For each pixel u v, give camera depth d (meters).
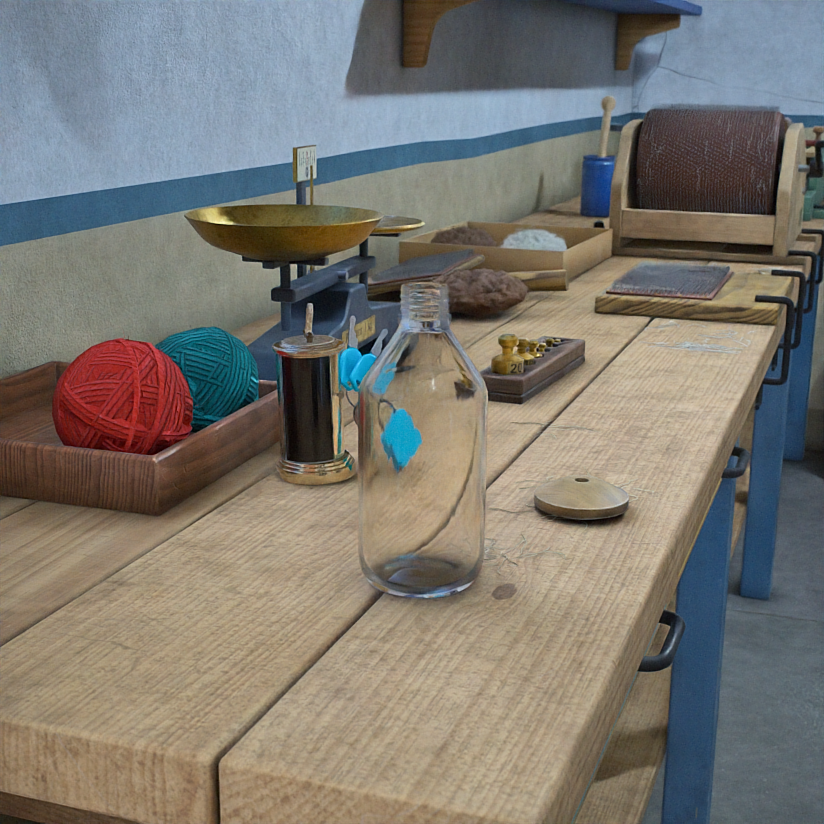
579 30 3.082
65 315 1.225
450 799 0.542
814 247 2.319
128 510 0.884
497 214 2.573
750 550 2.744
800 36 3.614
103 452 0.882
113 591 0.752
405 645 0.686
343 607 0.733
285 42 1.611
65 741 0.594
